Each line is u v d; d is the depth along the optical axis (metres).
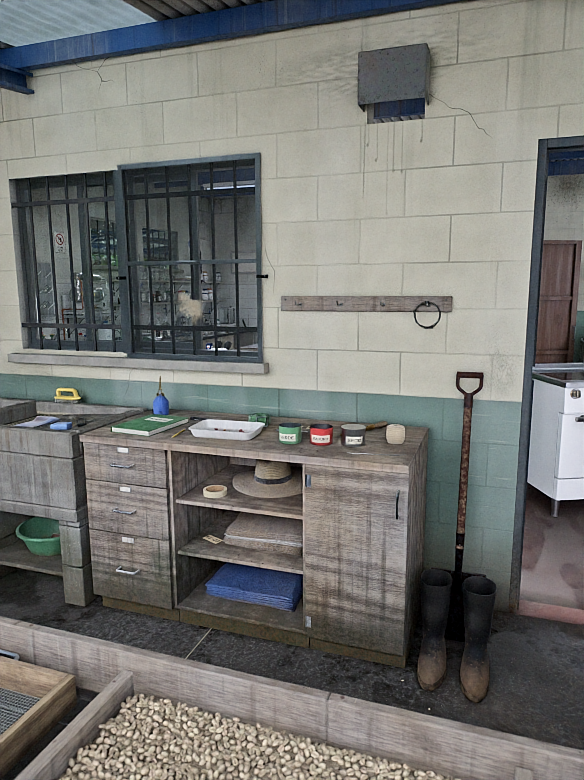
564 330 7.148
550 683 2.222
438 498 2.726
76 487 2.640
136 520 2.560
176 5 2.522
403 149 2.525
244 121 2.740
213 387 3.026
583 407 3.609
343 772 0.810
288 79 2.640
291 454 2.245
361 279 2.678
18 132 3.168
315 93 2.610
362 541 2.220
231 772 0.814
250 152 2.754
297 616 2.494
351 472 2.189
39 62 2.934
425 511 2.757
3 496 2.774
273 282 2.822
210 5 2.532
